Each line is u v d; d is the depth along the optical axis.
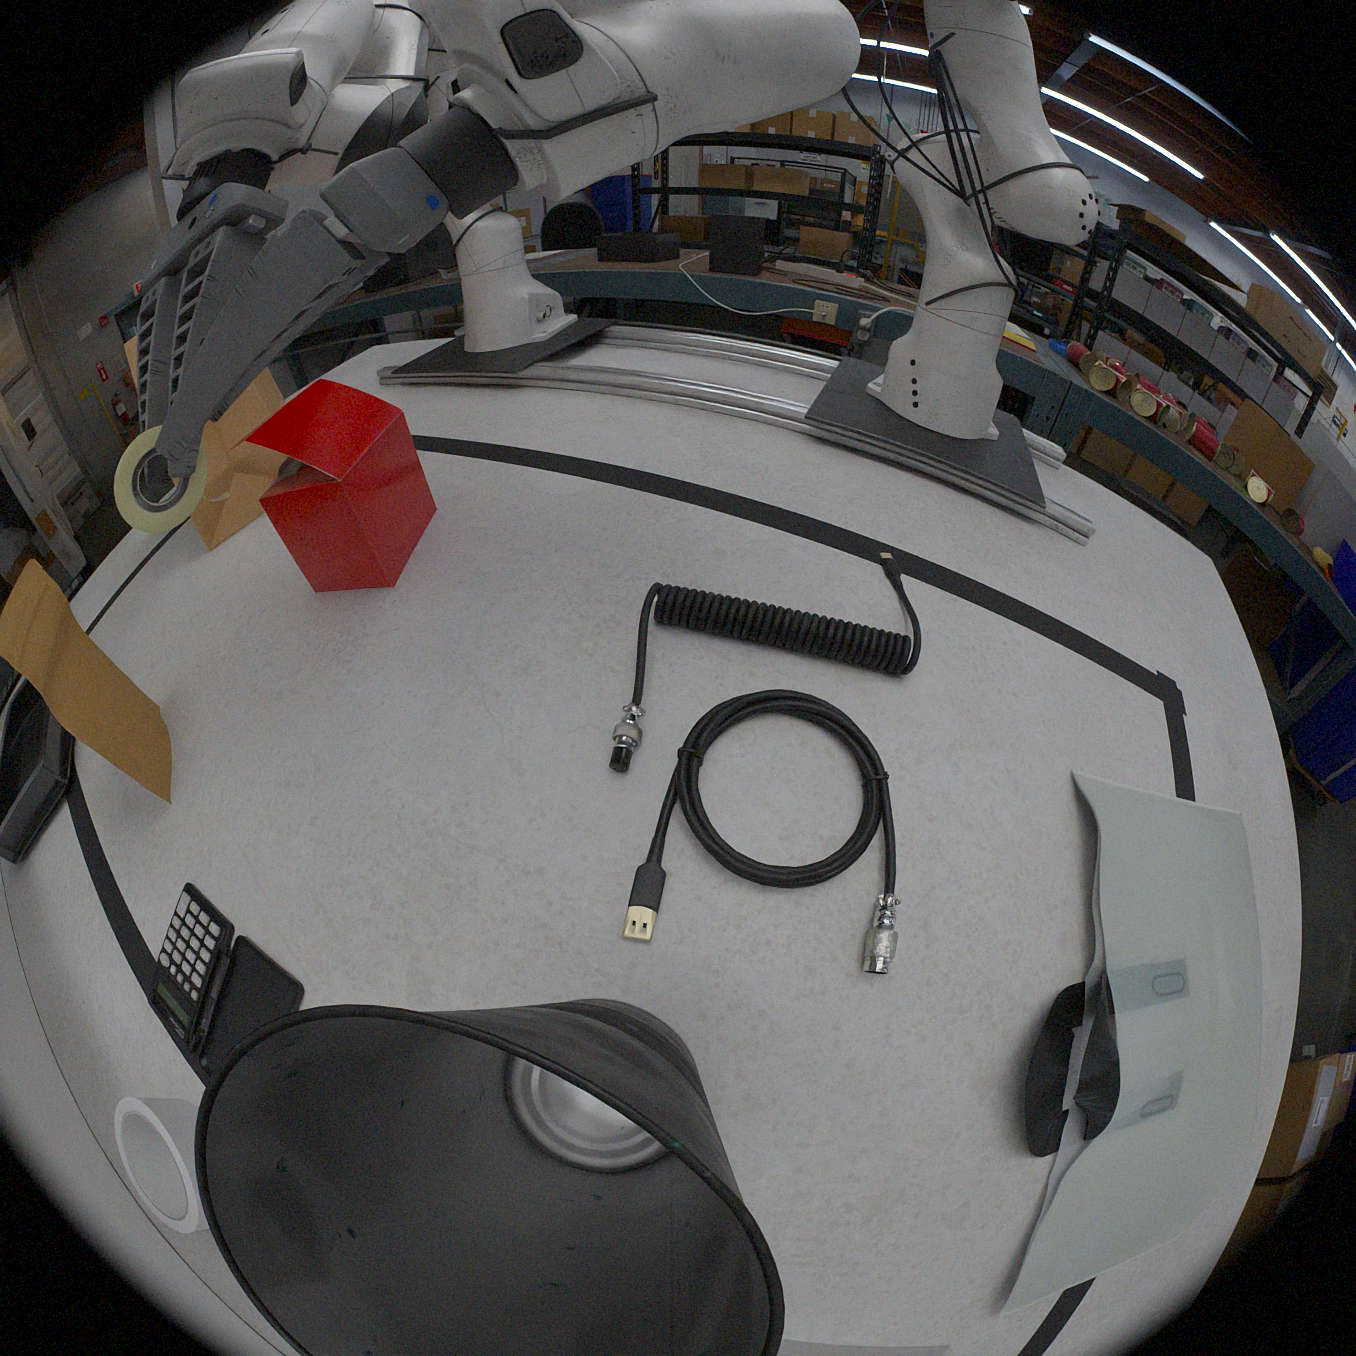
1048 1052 0.164
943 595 0.377
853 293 1.078
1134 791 0.271
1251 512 0.712
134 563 0.464
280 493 0.286
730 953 0.234
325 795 0.277
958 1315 0.081
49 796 0.225
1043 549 0.426
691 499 0.440
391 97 0.113
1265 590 1.024
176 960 0.188
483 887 0.251
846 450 0.506
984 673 0.333
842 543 0.408
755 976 0.227
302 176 0.137
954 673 0.332
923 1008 0.211
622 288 1.246
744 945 0.236
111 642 0.368
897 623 0.358
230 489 0.424
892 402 0.505
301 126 0.073
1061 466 0.556
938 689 0.324
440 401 0.612
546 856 0.263
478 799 0.280
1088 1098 0.140
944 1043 0.198
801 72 0.079
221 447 0.382
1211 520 2.423
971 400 0.446
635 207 2.739
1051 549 0.428
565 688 0.324
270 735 0.300
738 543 0.405
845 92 0.181
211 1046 0.168
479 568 0.391
